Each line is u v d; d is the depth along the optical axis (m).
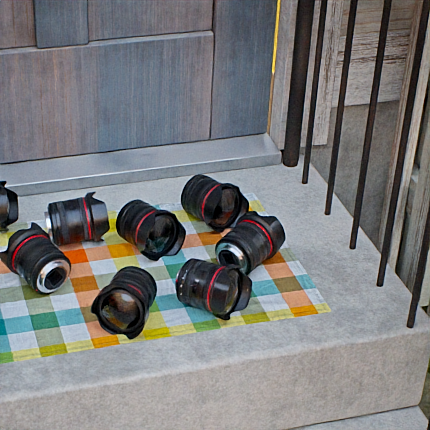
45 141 2.113
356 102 2.199
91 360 1.688
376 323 1.781
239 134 2.226
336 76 2.150
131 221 1.892
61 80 2.046
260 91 2.180
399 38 2.139
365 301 1.829
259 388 1.750
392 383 1.830
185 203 1.996
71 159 2.143
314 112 2.049
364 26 2.122
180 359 1.695
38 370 1.666
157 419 1.727
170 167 2.132
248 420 1.786
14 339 1.724
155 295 1.765
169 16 2.046
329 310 1.805
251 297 1.830
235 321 1.775
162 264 1.903
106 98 2.095
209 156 2.165
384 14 1.693
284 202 2.083
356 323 1.779
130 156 2.158
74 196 2.084
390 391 1.841
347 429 1.838
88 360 1.688
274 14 2.089
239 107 2.188
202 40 2.079
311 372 1.761
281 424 1.814
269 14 2.086
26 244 1.802
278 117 2.178
